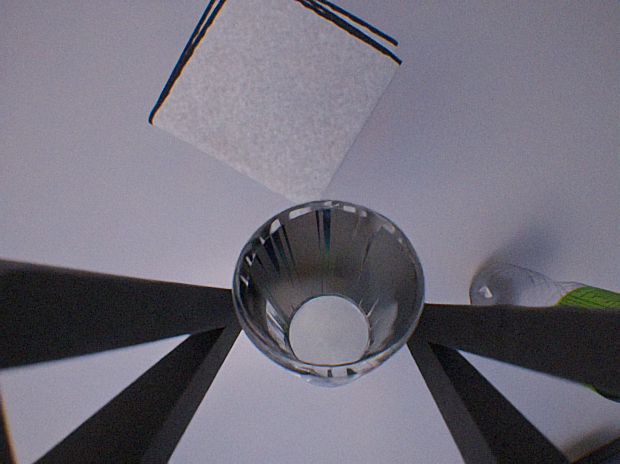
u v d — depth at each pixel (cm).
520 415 5.9
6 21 27.3
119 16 28.0
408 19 29.5
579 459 34.6
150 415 5.4
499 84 30.4
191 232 30.1
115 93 28.6
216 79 28.6
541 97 30.8
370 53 29.1
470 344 6.2
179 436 5.9
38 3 27.4
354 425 32.6
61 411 30.9
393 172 30.6
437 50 29.9
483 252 31.8
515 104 30.7
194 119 28.7
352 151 30.3
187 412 6.2
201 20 28.3
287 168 29.6
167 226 29.9
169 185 29.6
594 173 31.8
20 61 27.8
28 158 28.6
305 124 29.4
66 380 30.6
